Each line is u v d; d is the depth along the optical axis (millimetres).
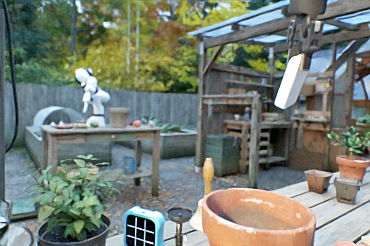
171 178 3748
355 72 4481
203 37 4031
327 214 686
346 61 4251
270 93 5168
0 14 472
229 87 4554
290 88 608
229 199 425
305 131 4794
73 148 4033
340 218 663
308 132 4748
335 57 4216
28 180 3416
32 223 2225
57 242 356
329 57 6170
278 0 19498
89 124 2694
